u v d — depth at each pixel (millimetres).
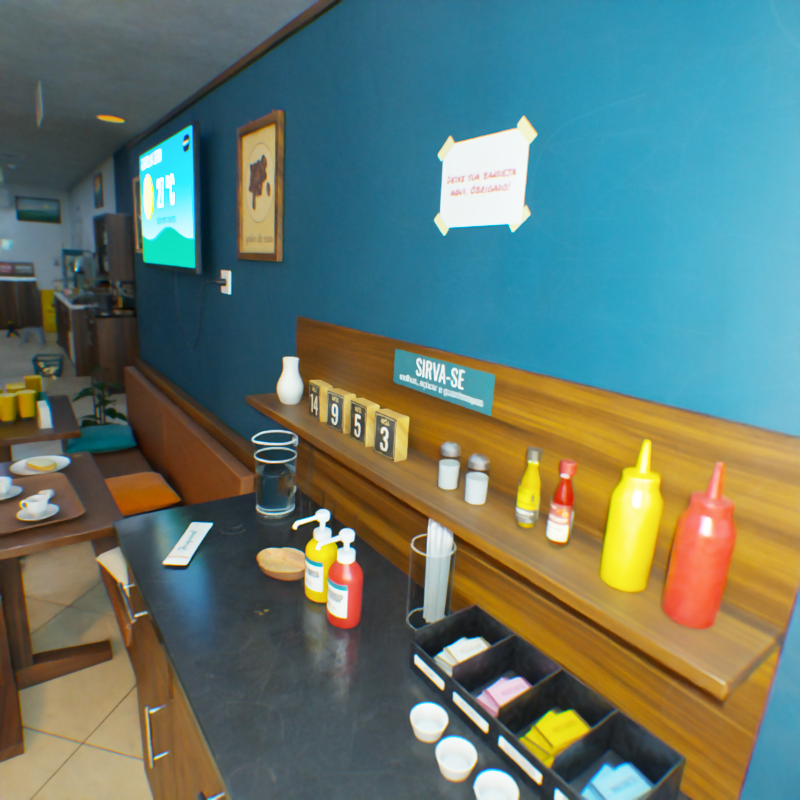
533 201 859
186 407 2481
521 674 913
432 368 1070
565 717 789
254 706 824
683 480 685
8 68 3458
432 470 1028
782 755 634
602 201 762
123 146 5910
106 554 1920
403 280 1153
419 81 1051
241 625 1008
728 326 643
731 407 649
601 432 776
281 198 1576
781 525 598
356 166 1258
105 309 6392
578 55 769
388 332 1216
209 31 2753
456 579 1071
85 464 2142
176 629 984
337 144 1316
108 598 2502
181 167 2121
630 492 643
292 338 1620
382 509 1267
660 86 680
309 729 790
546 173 834
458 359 1007
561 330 839
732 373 645
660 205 696
